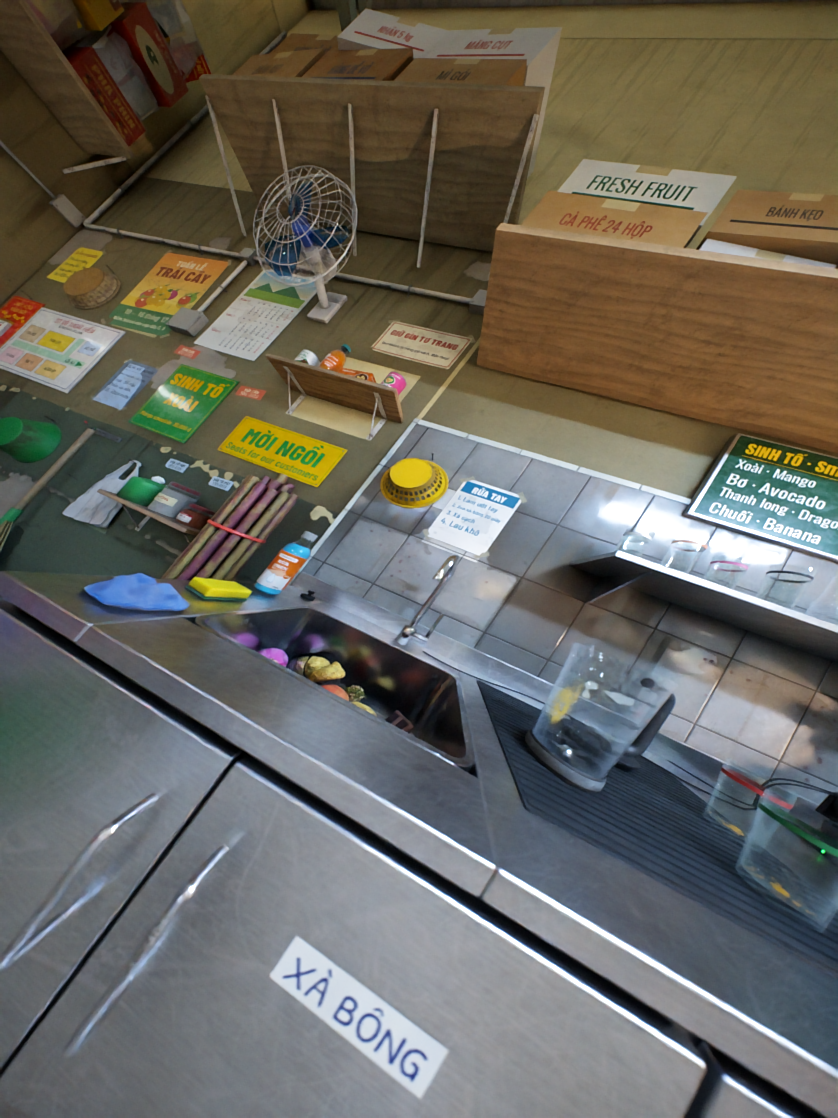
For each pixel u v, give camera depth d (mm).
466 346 1030
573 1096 170
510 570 833
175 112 1523
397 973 193
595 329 737
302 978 198
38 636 285
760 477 786
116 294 1337
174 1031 201
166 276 1323
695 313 626
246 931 209
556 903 191
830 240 568
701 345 678
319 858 213
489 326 844
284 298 1196
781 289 542
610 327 719
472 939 192
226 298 1245
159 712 254
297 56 965
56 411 1220
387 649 670
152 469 1087
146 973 211
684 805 442
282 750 231
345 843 213
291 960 201
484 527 868
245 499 724
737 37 1204
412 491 848
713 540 783
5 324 1376
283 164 1056
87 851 198
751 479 788
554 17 1389
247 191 1391
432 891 201
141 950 181
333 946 200
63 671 273
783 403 726
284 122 987
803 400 702
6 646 287
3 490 1157
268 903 211
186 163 1508
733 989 182
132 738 251
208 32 1466
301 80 885
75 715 262
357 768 236
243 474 1033
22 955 203
